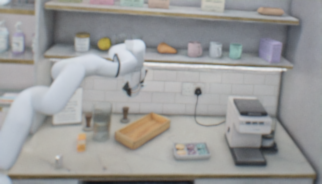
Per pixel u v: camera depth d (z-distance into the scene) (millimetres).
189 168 1589
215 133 1934
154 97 2093
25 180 1462
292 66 1945
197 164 1625
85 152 1642
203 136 1889
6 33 1811
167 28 2057
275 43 1953
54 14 1960
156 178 1533
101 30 2008
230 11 2010
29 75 1976
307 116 1811
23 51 1819
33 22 1937
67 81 1119
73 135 1783
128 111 1973
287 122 2064
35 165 1512
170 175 1540
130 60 1344
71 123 1904
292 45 2070
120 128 1798
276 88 2190
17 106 1085
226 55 2033
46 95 1074
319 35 1742
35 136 1742
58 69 1157
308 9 1888
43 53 1812
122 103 2072
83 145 1653
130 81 1499
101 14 1995
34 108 1124
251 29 2127
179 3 2045
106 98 2054
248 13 1993
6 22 1918
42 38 1778
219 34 2105
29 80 1980
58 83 1102
